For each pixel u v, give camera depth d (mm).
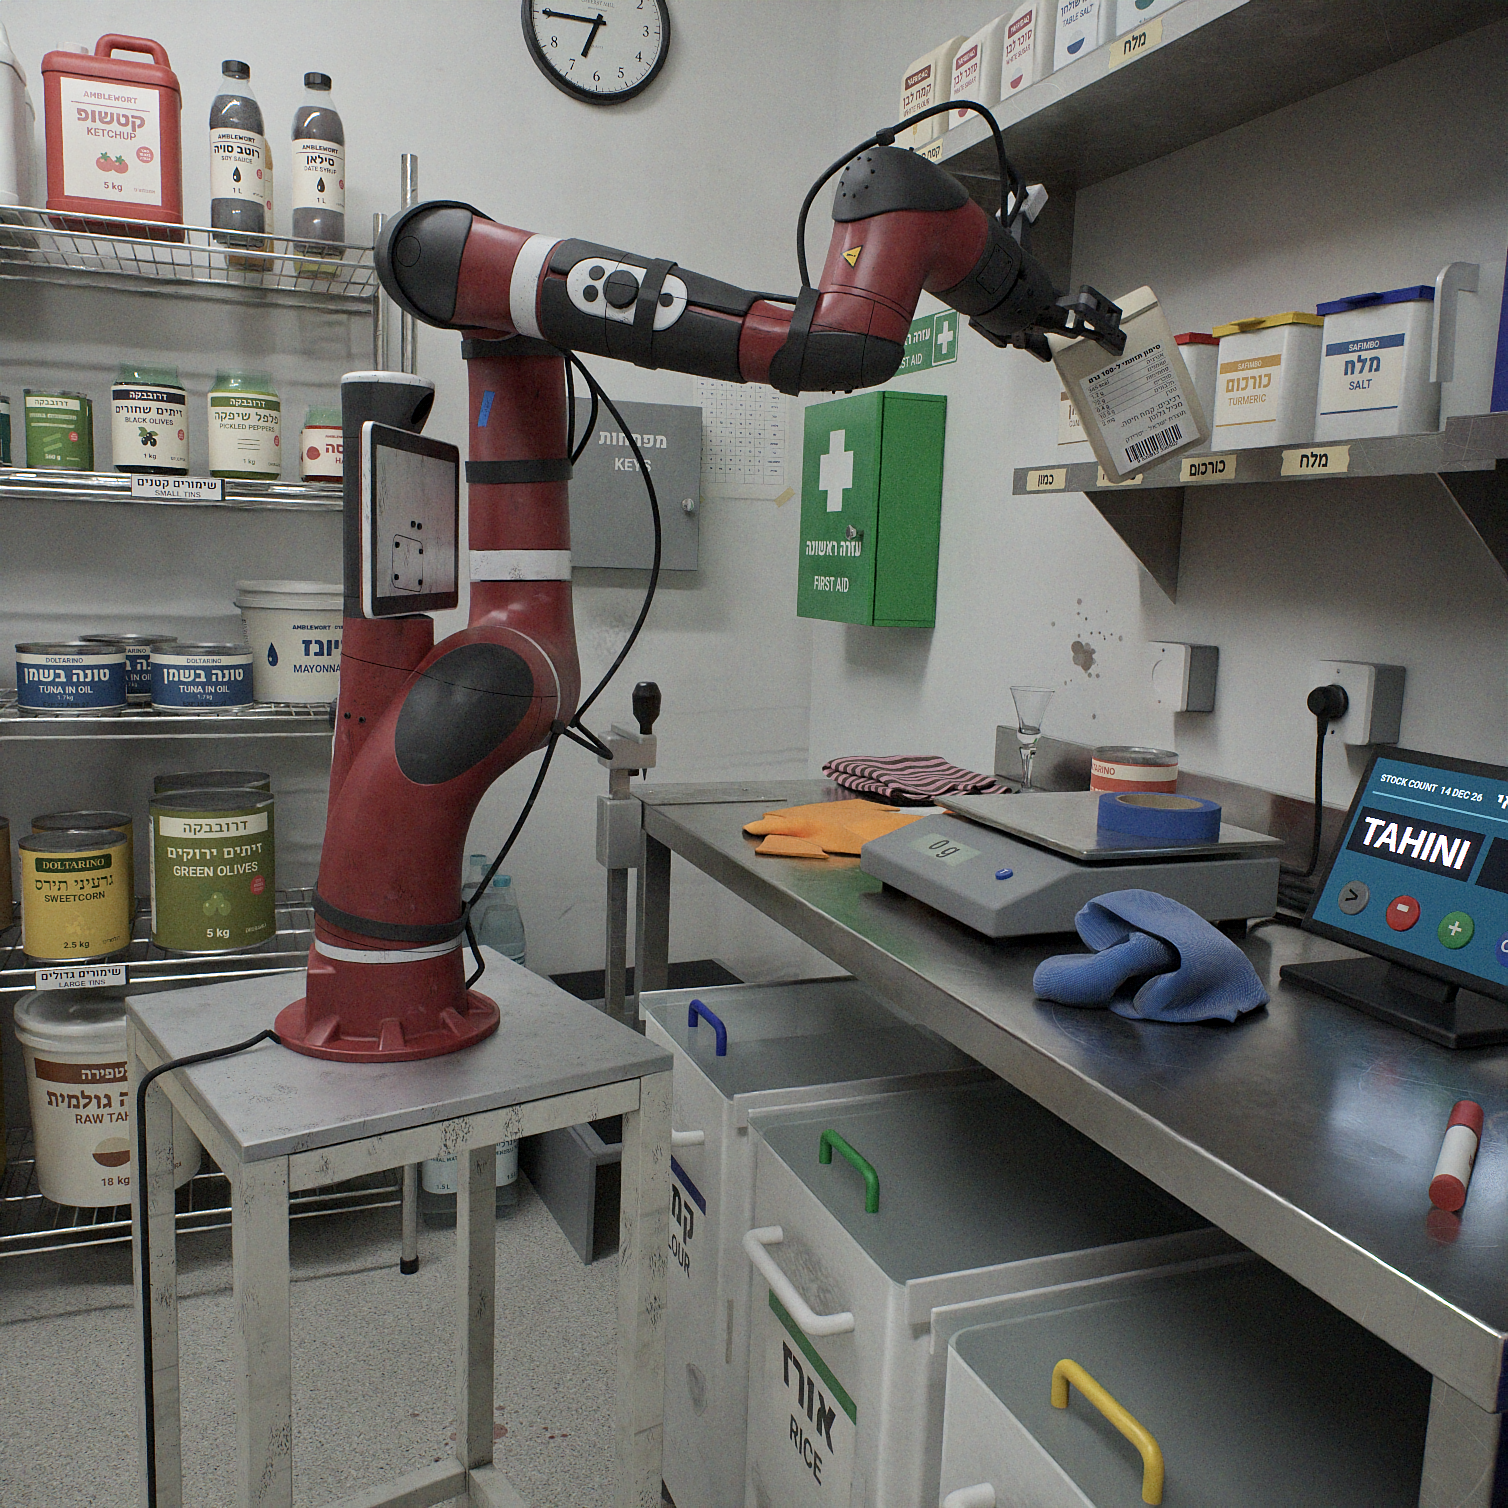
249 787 2380
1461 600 1405
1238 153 1699
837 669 2832
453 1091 1176
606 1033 1331
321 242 2075
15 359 2338
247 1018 1336
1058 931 1219
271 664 2312
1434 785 1128
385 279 1238
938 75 1877
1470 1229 717
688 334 1164
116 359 2393
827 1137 1267
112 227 2045
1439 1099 895
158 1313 1414
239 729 2553
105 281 2370
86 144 2009
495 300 1210
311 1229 2498
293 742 2591
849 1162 1225
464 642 1271
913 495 2388
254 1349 1085
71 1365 2064
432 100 2517
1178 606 1821
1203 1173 802
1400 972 1103
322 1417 1963
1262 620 1674
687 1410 1595
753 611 2887
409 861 1241
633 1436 1320
